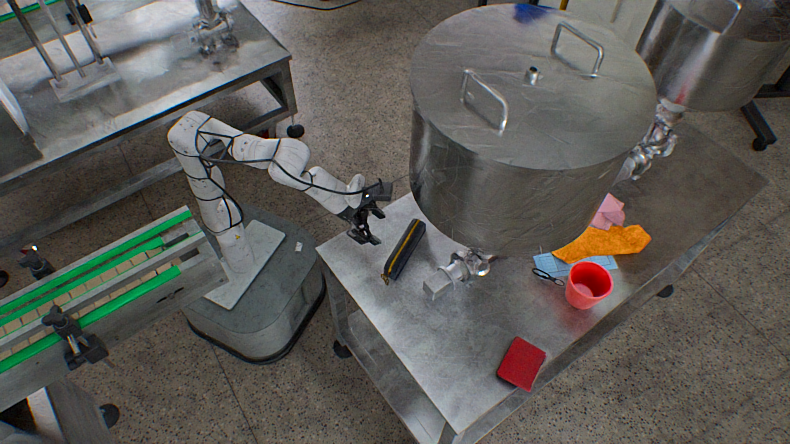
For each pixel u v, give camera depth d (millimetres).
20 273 2298
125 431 1937
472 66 972
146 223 2447
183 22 2436
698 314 2207
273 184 2576
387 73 3023
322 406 1993
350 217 1334
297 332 2112
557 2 3091
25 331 1163
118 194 2330
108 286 1226
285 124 2798
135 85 2201
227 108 2862
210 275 1416
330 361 2090
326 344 2129
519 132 882
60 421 1412
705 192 1653
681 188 1661
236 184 2575
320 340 2138
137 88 2191
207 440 1923
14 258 2246
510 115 903
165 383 2037
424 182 1050
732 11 1204
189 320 2062
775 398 2013
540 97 928
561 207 942
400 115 2838
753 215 2489
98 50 2325
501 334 1390
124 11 2296
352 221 1343
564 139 873
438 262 1509
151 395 2011
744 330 2168
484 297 1449
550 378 1853
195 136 1306
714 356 2106
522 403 1807
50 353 1247
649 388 2035
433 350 1365
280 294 1918
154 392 2018
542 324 1406
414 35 3214
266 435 1934
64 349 1267
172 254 1280
